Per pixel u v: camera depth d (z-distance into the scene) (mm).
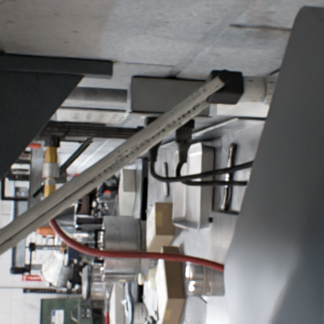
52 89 724
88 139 1473
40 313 9807
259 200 111
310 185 89
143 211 4657
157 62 725
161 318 1889
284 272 97
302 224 91
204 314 1549
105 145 2313
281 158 101
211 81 578
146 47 649
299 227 92
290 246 95
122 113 1204
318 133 87
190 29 569
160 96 818
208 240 1563
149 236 2144
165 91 819
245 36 585
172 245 2059
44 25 574
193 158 1780
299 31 96
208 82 599
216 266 1144
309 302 93
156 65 753
